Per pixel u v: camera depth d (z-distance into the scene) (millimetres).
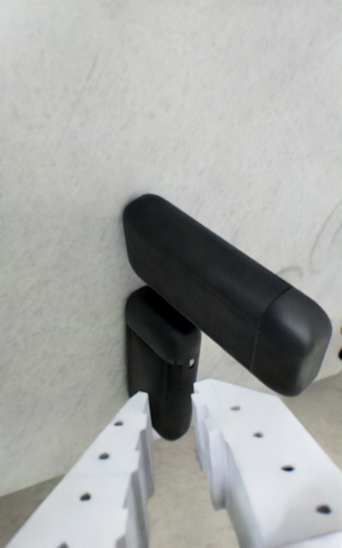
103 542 67
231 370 357
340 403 606
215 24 162
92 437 261
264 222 264
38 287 170
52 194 152
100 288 195
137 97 155
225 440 86
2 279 157
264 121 212
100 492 77
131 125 160
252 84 192
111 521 70
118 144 160
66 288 181
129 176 172
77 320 196
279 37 188
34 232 156
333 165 286
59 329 191
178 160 186
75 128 145
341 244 374
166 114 168
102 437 91
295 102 221
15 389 193
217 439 89
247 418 92
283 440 84
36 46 123
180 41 155
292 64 203
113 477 80
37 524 71
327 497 69
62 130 142
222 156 204
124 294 209
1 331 170
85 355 214
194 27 156
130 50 144
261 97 201
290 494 71
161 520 289
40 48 124
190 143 185
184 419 231
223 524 311
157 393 219
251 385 411
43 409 214
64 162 149
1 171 136
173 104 168
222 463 91
